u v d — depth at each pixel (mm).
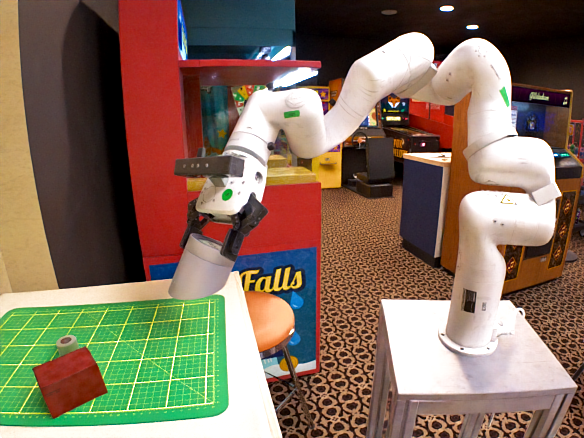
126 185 1433
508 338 635
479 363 573
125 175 1426
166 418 357
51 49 693
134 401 378
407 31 5457
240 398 398
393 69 563
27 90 588
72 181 826
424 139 5395
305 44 5838
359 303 2258
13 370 400
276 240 1341
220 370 443
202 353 477
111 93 1239
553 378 509
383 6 4181
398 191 5575
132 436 330
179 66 1076
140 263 1577
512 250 2094
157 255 1219
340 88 5555
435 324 705
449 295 2308
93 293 641
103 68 1129
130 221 1458
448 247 2580
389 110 6268
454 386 524
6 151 586
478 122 580
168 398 388
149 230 1187
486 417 1272
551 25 4200
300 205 1332
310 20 4937
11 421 316
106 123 1166
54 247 689
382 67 558
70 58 815
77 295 629
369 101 587
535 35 4871
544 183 523
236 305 616
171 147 1138
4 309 554
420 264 2829
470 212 554
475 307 582
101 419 344
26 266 653
